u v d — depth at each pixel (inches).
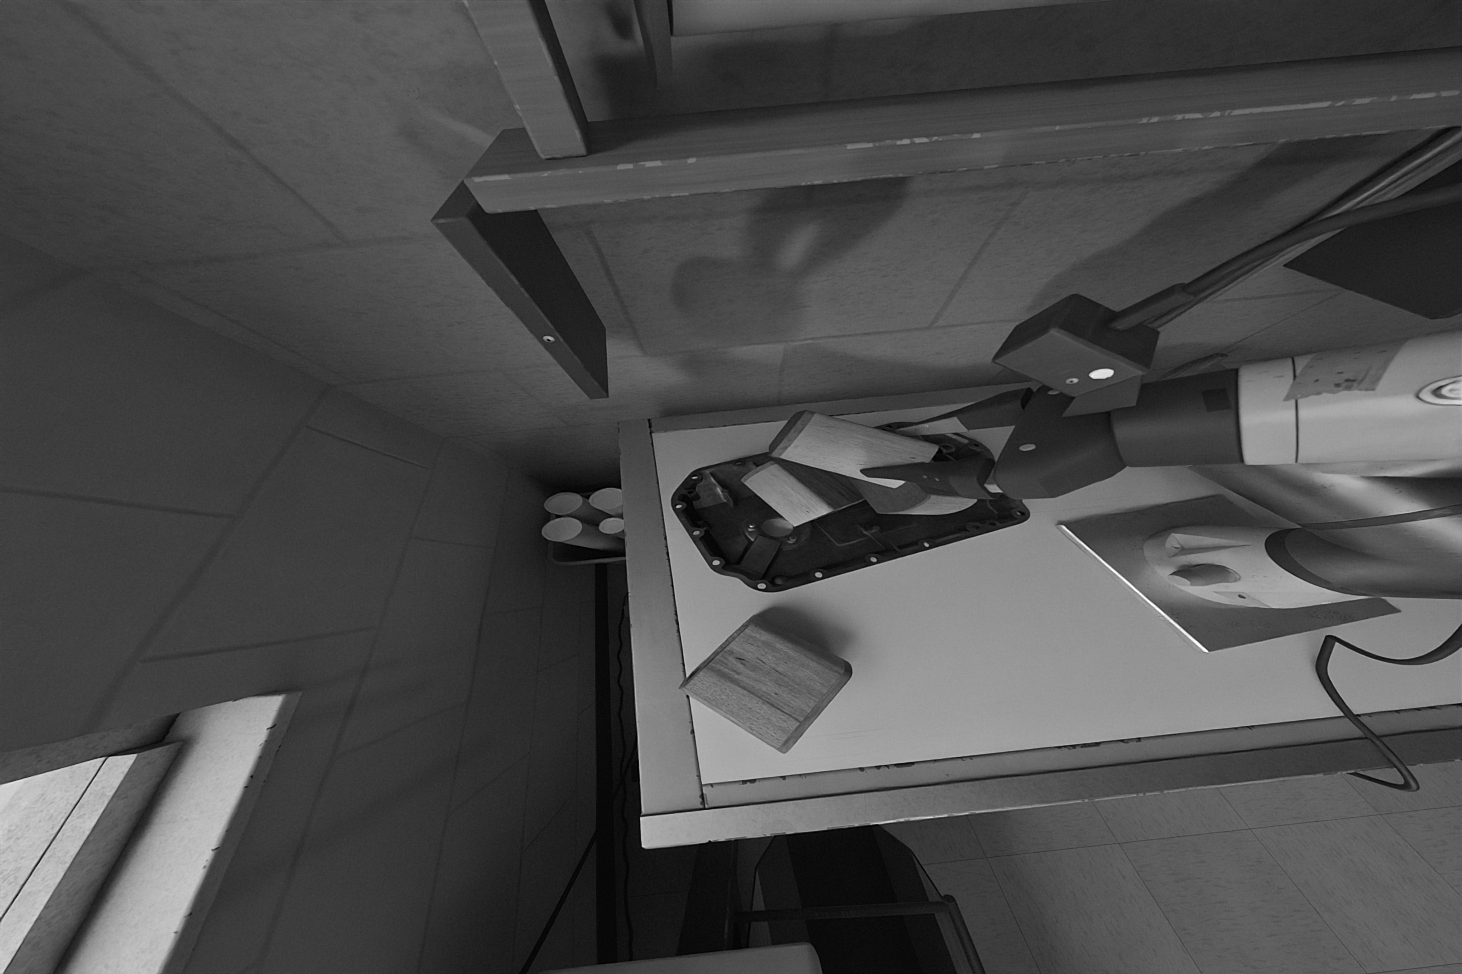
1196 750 11.25
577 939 26.08
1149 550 14.67
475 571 26.30
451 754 20.60
